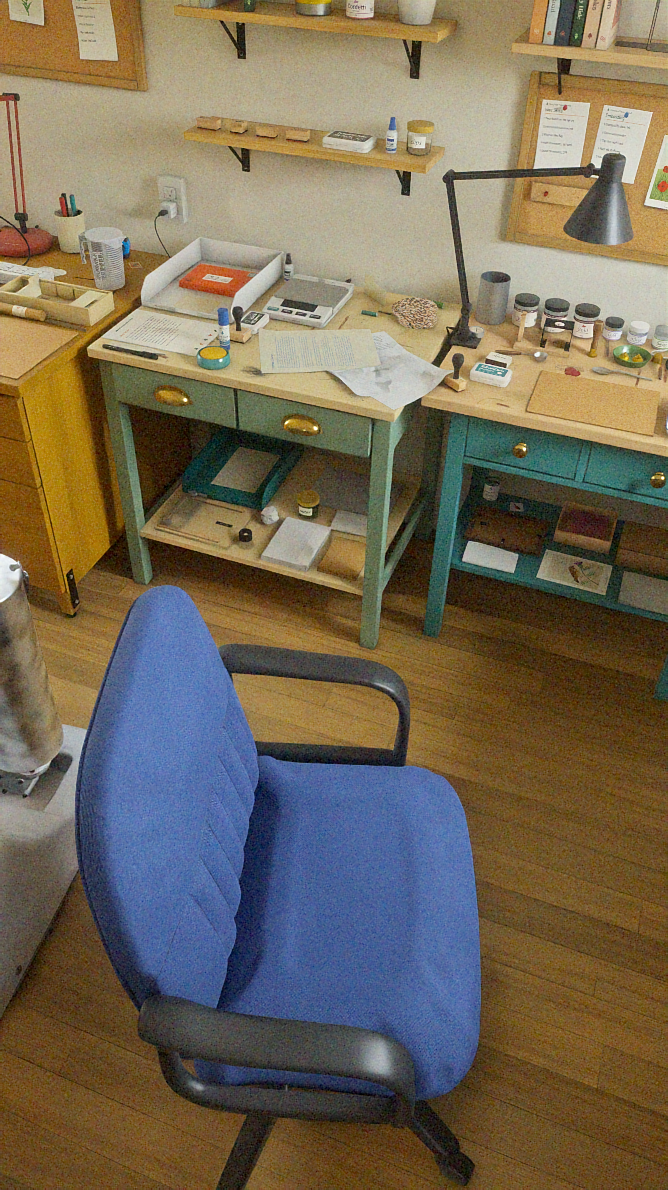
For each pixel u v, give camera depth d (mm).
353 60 2119
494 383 2048
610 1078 1656
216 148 2369
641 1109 1618
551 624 2562
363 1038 1030
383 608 2595
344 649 2467
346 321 2282
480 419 2034
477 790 2128
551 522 2522
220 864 1162
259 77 2219
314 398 2001
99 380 2331
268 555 2414
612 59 1782
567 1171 1542
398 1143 1568
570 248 2189
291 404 2040
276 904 1319
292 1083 1186
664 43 1846
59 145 2526
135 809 975
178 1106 1603
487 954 1827
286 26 1976
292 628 2524
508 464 2081
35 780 1956
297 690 2351
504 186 2172
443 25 1938
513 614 2590
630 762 2201
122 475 2394
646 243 2126
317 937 1284
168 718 1070
